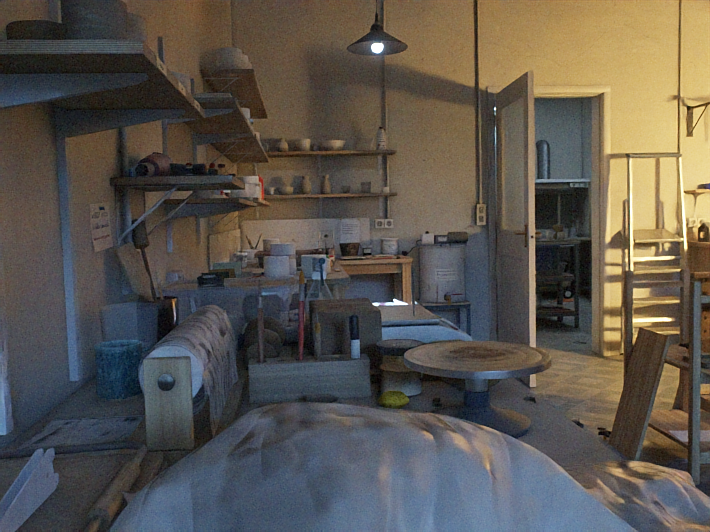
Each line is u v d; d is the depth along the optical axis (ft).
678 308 17.615
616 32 16.984
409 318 5.274
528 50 16.830
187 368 2.870
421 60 16.626
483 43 16.724
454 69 16.708
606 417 12.330
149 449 2.879
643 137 17.226
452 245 16.170
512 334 15.910
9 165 3.420
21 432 3.465
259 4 16.214
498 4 16.690
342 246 16.051
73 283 4.177
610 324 17.490
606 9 16.923
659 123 17.236
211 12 12.262
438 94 16.717
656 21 17.050
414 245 16.923
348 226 16.709
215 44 12.741
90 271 4.692
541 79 16.906
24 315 3.549
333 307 4.579
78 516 2.168
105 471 2.553
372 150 15.955
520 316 15.134
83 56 2.789
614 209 17.291
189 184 5.415
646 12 17.013
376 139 16.248
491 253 17.054
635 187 17.298
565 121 29.723
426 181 16.839
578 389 14.297
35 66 2.948
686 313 11.019
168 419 2.878
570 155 29.845
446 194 16.903
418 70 16.636
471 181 16.933
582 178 29.905
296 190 16.586
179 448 2.890
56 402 3.969
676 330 16.653
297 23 16.318
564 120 29.716
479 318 17.189
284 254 11.641
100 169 5.008
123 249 5.142
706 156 17.399
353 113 16.575
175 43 8.386
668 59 17.143
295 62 16.376
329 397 3.656
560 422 3.374
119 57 2.821
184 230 8.623
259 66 16.312
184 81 4.263
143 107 4.086
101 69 3.036
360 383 3.935
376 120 16.633
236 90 12.005
